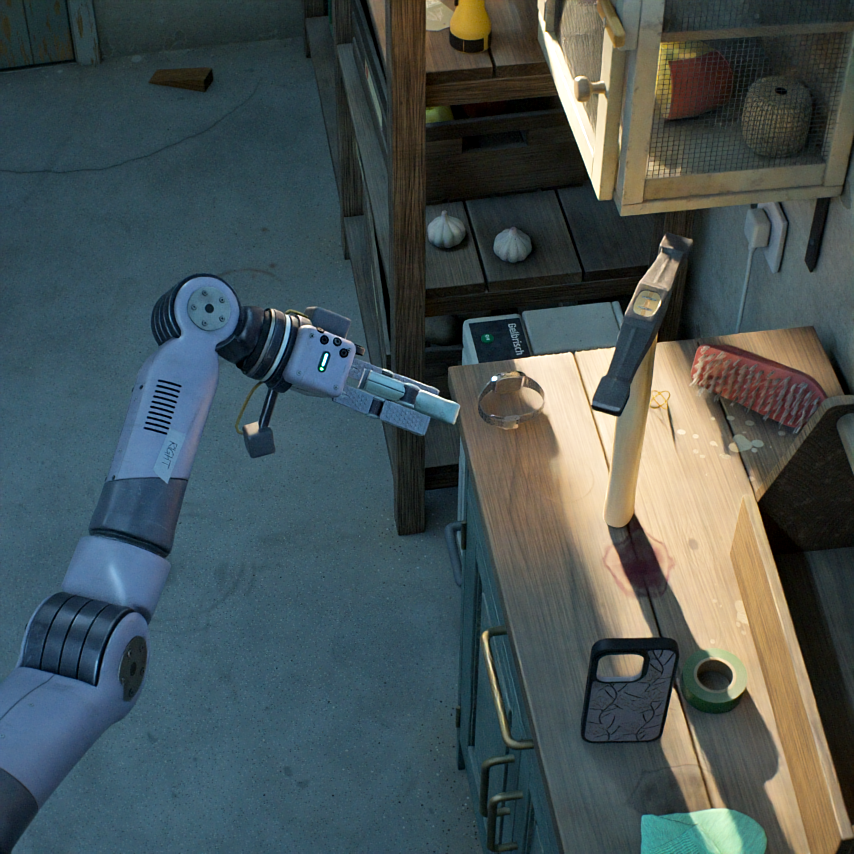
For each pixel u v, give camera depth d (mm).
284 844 2342
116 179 3339
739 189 1767
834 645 1575
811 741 1412
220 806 2383
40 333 3039
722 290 2307
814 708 1426
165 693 2514
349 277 3140
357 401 1529
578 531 1682
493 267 2419
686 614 1612
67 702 1242
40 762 1192
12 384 2951
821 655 1567
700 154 1813
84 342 3023
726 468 1738
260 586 2653
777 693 1513
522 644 1588
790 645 1472
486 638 1706
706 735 1519
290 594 2643
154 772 2419
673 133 1837
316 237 3216
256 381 2957
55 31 3549
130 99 3523
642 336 1453
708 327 2398
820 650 1571
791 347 1860
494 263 2425
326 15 3646
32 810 1178
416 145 2136
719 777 1488
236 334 1423
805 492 1582
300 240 3211
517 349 2264
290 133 3438
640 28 1584
